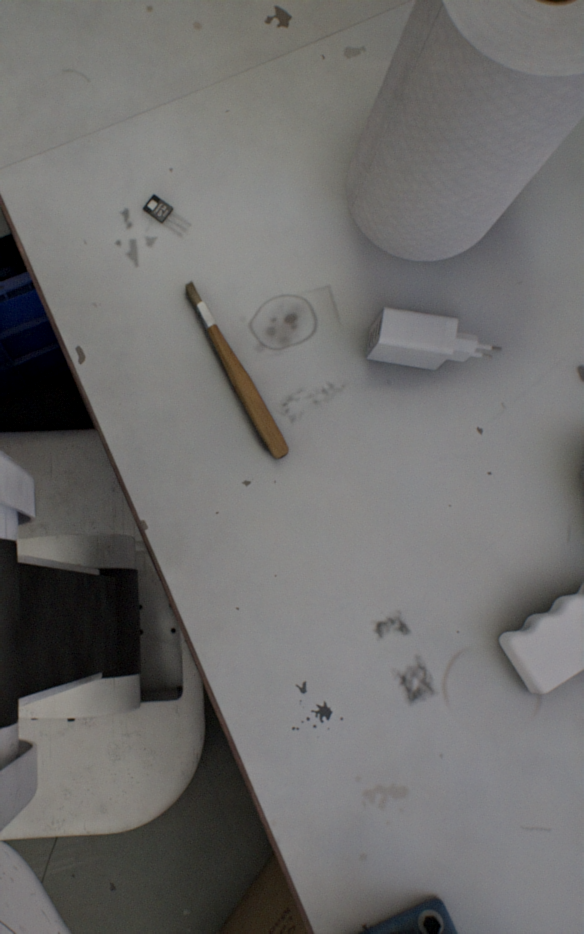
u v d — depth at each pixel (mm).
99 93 707
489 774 626
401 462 661
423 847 618
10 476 510
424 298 682
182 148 701
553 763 628
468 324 679
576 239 690
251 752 627
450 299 682
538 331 678
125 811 1051
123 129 703
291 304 681
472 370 673
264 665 637
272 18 718
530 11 465
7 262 1486
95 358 673
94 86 708
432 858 617
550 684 611
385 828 620
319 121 705
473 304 681
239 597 644
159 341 675
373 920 611
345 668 637
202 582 646
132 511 654
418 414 667
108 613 882
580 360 675
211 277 684
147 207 687
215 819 1411
